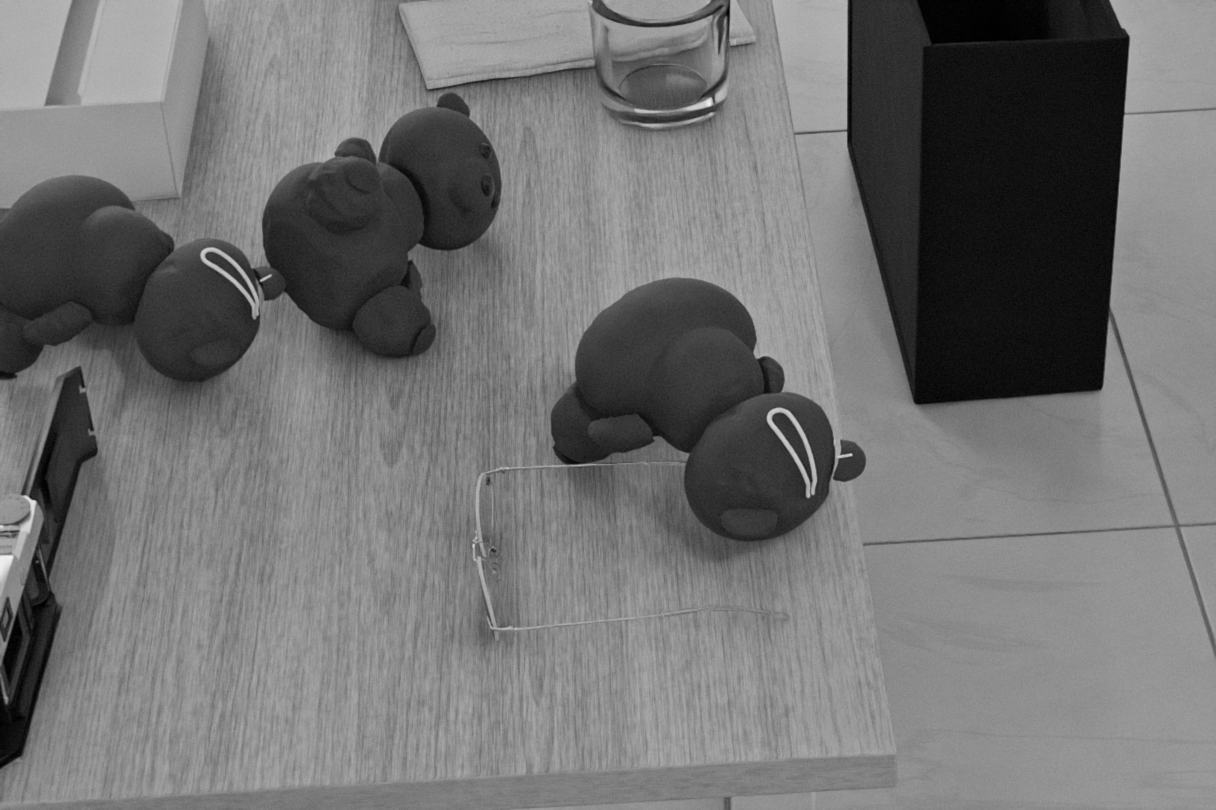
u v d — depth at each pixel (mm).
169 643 1349
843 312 2320
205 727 1299
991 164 2072
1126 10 2710
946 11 2440
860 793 1866
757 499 1330
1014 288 2147
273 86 1781
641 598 1358
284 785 1266
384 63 1798
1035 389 2203
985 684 1946
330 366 1529
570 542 1395
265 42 1829
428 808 1275
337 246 1499
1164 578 2027
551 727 1287
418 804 1273
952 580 2037
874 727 1277
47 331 1479
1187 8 2707
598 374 1380
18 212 1488
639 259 1599
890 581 2040
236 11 1866
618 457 1450
